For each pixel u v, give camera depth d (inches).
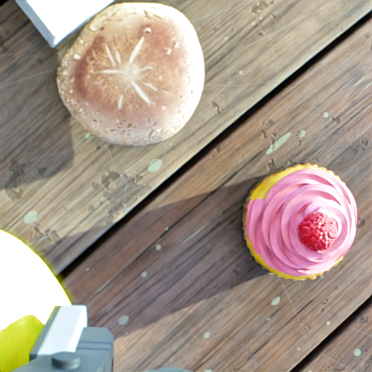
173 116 16.28
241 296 18.42
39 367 4.90
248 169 18.14
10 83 15.85
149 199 17.77
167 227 17.56
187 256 17.81
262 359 18.79
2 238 6.95
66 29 14.51
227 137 17.89
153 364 17.77
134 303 17.45
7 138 15.96
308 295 19.07
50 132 16.32
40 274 7.00
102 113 15.89
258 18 17.82
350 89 18.88
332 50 18.63
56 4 13.22
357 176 19.21
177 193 17.56
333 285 19.29
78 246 16.83
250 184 18.20
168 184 17.74
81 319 6.33
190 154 17.59
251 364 18.70
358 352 19.77
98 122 16.00
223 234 18.08
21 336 6.35
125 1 16.60
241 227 18.23
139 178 17.20
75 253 16.82
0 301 6.27
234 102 17.84
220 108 17.73
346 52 18.73
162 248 17.57
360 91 18.99
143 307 17.54
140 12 15.83
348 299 19.49
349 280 19.44
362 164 19.22
